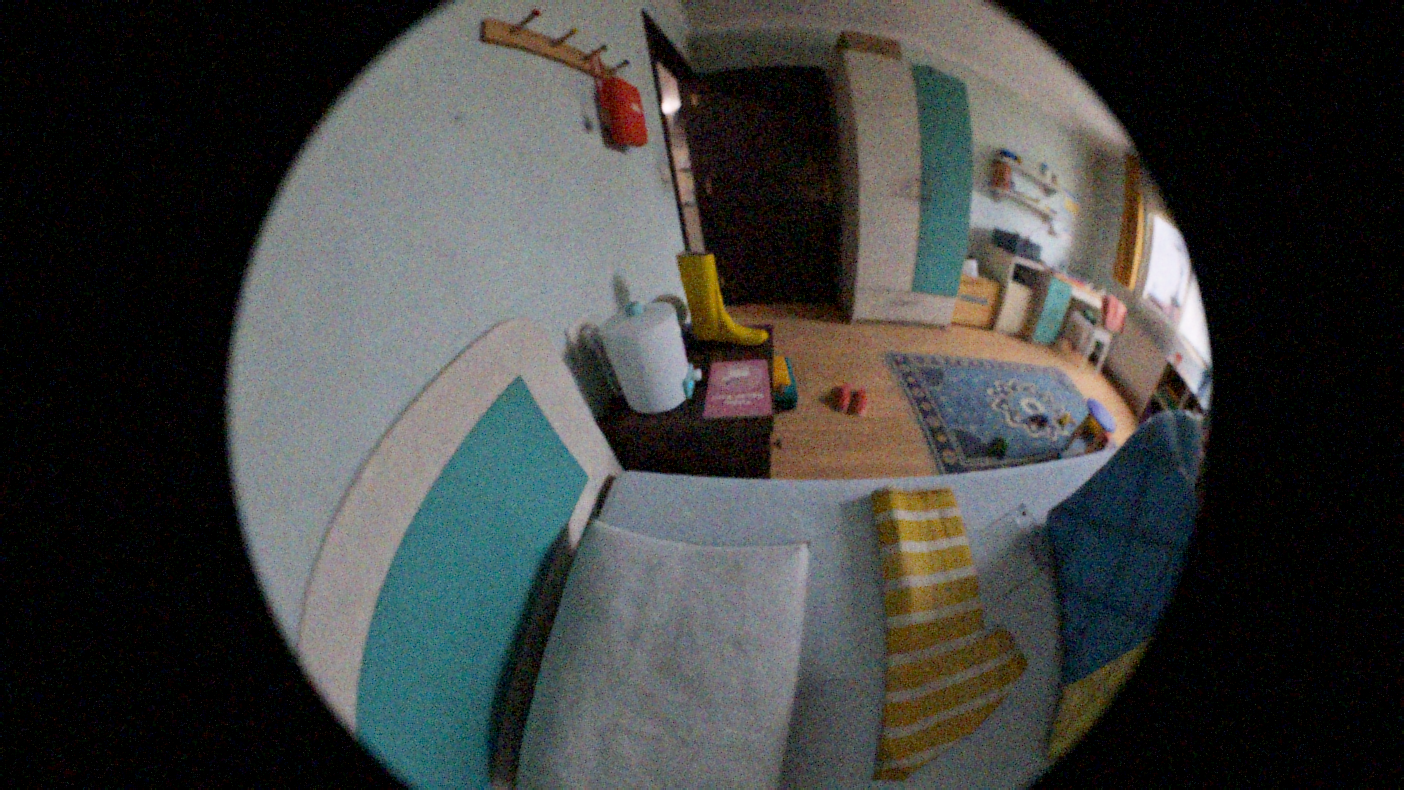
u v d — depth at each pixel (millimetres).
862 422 1205
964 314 1695
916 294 1598
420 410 196
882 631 281
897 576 319
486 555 261
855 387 1389
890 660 236
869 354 1598
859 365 1526
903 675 207
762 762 128
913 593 290
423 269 194
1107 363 963
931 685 183
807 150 1380
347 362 112
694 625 258
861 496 459
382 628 76
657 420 582
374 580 96
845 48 600
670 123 3216
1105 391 867
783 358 1391
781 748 146
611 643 239
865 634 285
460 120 134
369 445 143
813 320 2006
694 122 1353
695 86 1102
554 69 225
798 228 1818
